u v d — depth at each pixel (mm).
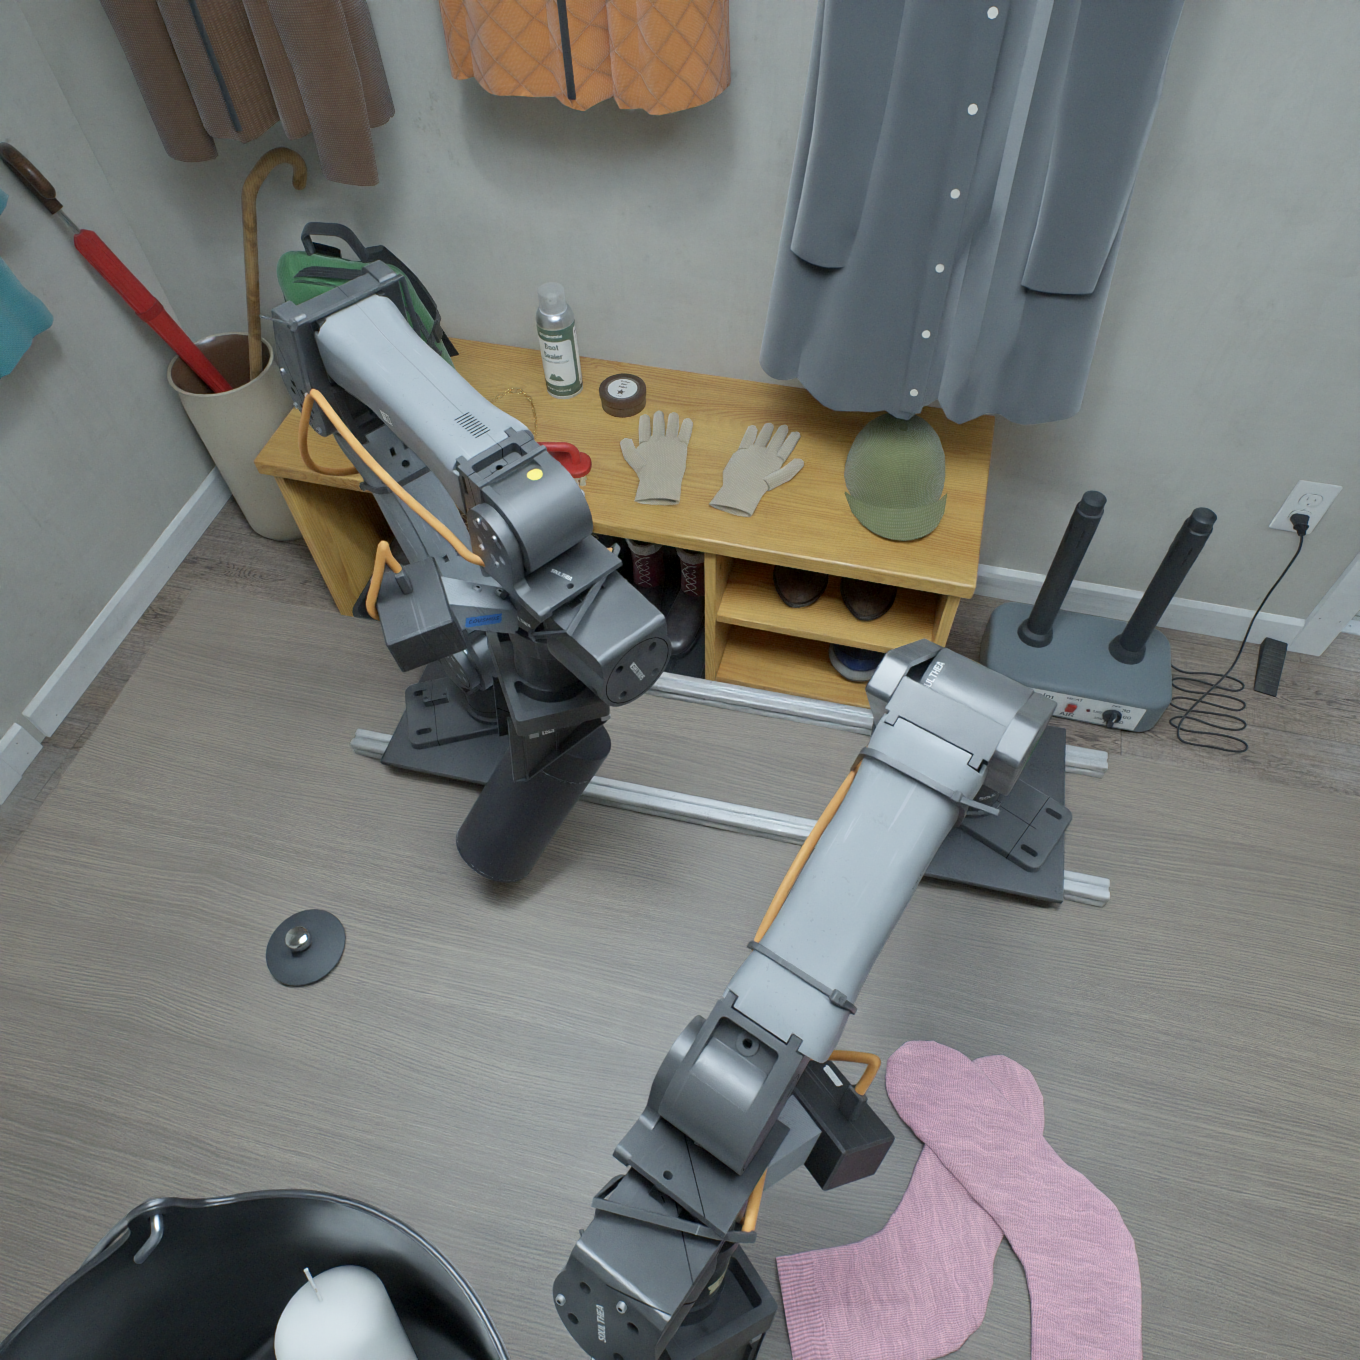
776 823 922
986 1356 691
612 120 1481
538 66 1265
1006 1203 733
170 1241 573
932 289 1279
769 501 1609
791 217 1309
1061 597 1758
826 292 1356
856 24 1088
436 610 634
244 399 1908
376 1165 774
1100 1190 750
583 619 623
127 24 1358
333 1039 832
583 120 1492
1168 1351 690
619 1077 808
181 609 1120
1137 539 1860
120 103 1677
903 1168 763
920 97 1120
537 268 1725
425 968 866
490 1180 766
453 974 863
